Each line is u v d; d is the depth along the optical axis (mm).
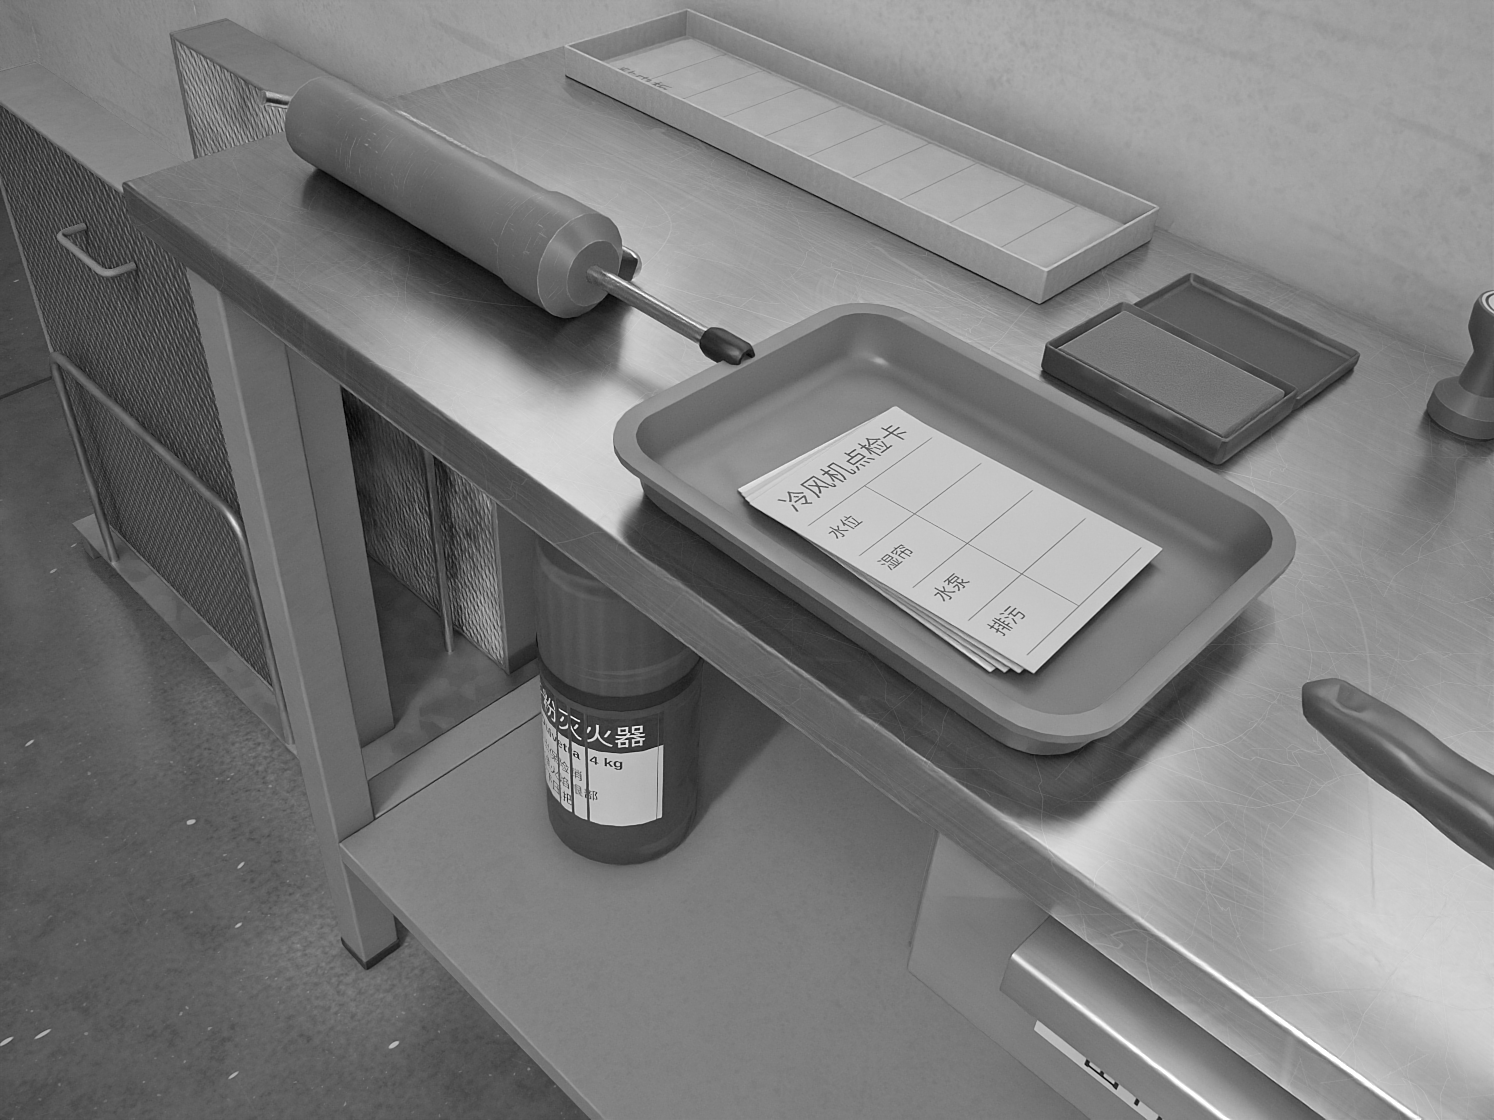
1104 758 528
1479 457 695
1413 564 627
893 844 1239
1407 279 775
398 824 1223
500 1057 1276
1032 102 898
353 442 1618
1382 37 726
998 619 570
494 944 1138
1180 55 811
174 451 1428
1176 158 843
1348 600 606
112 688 1588
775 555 560
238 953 1340
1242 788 521
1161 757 530
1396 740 441
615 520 618
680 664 1069
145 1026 1276
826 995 1120
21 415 1967
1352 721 449
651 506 627
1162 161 851
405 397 688
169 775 1499
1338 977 460
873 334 711
